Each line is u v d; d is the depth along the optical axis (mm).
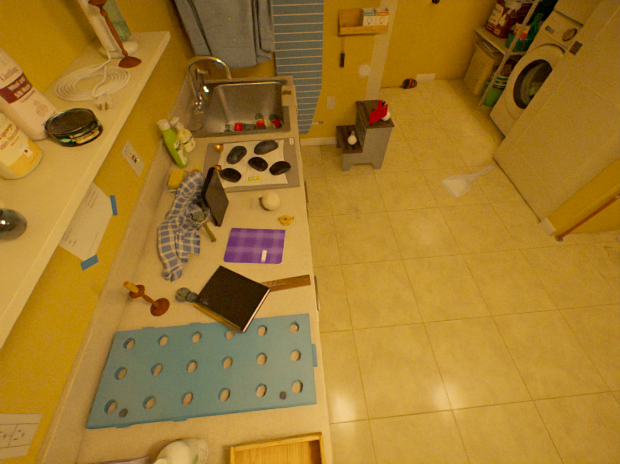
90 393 684
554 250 1988
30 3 624
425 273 1886
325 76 2188
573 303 1753
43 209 422
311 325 806
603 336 1632
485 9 2920
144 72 692
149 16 1180
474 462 1297
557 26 2161
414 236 2069
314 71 2072
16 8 590
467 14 2943
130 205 940
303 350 742
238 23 1412
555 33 2165
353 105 2421
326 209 2234
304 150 2685
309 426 663
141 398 679
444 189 2359
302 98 2241
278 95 1732
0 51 448
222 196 1023
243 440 648
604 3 1604
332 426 1383
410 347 1602
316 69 2062
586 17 1959
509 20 2714
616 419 1392
